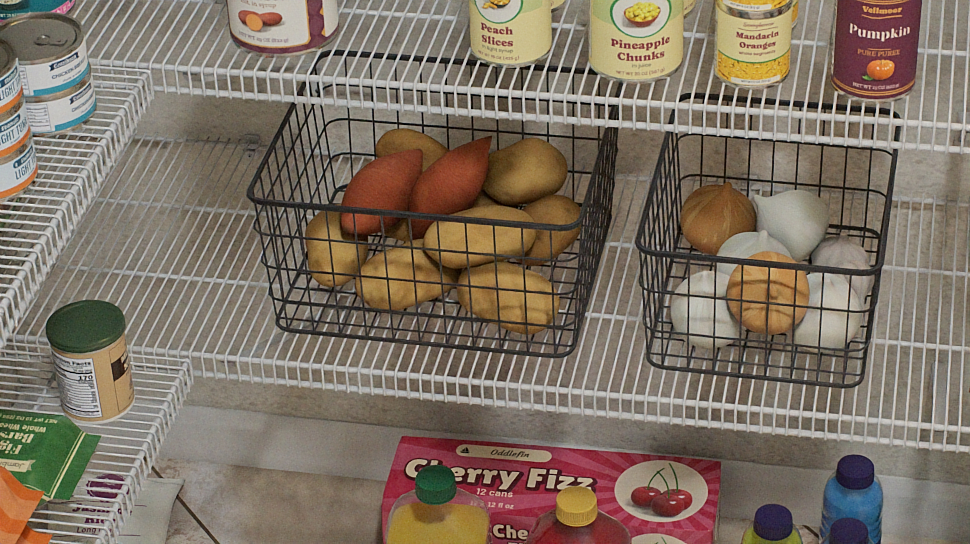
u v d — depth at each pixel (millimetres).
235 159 2670
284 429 2890
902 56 1999
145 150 2630
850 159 2510
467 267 2235
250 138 2643
